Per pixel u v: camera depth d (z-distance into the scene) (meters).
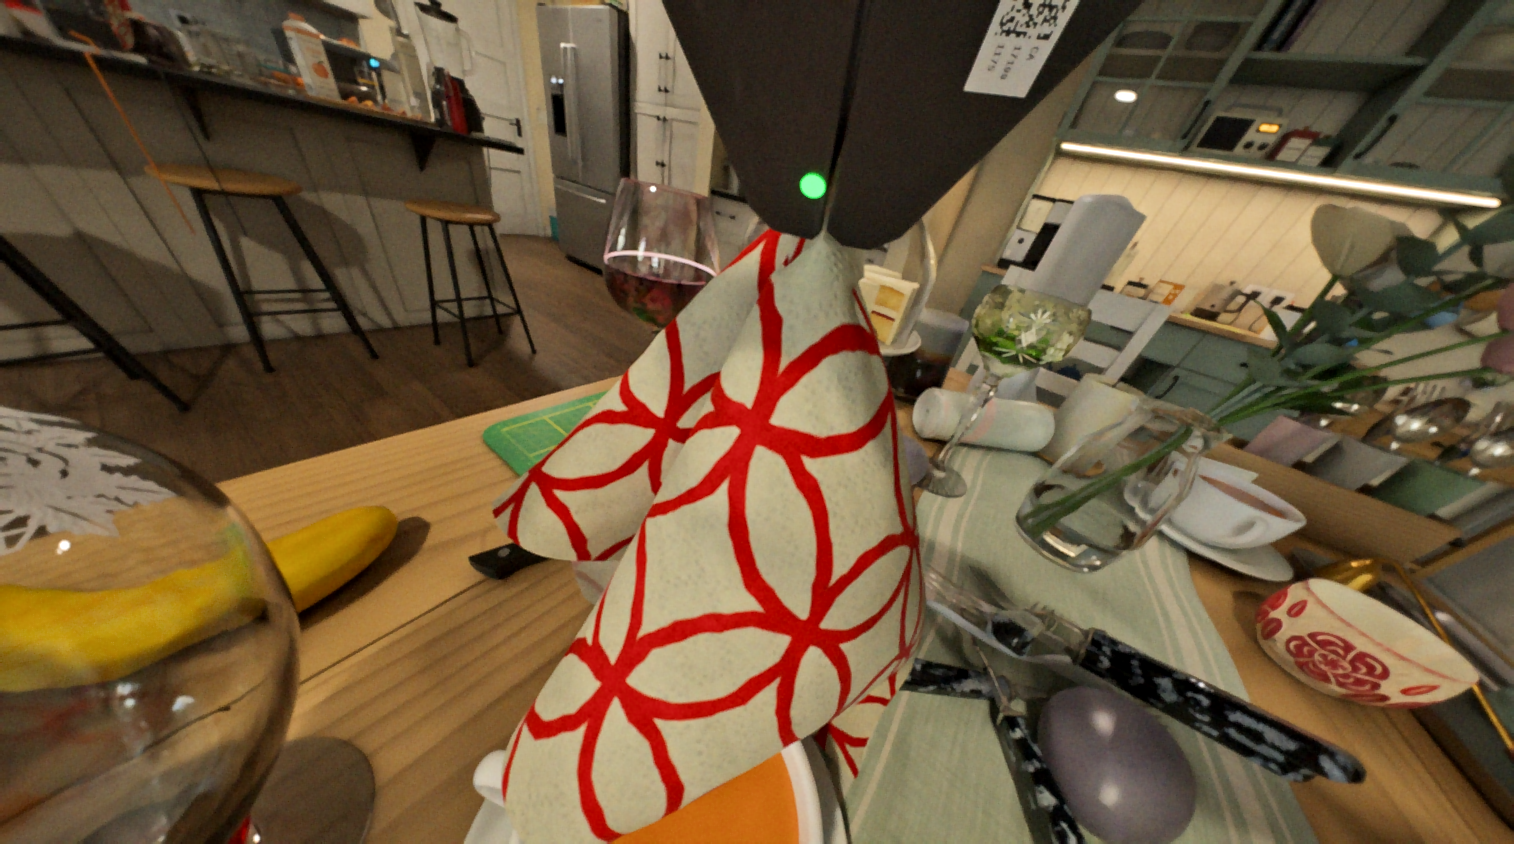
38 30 1.130
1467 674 0.254
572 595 0.236
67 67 1.106
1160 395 1.825
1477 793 0.250
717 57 0.052
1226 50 1.618
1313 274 1.701
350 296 1.794
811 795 0.123
